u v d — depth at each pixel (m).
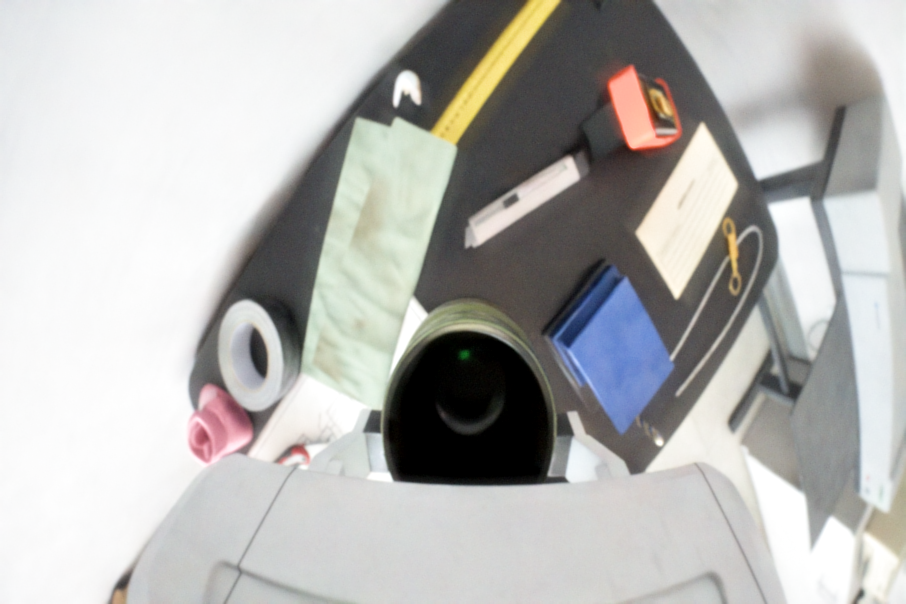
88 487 0.297
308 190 0.432
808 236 0.747
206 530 0.071
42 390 0.150
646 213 0.414
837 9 0.252
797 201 0.741
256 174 0.364
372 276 0.433
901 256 0.230
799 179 0.508
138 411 0.385
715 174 0.401
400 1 0.350
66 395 0.197
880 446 0.296
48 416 0.167
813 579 0.679
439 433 0.206
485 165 0.420
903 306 0.229
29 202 0.085
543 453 0.124
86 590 0.369
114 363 0.278
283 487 0.091
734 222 0.406
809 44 0.408
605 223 0.418
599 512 0.084
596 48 0.402
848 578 0.383
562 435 0.129
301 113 0.362
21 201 0.076
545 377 0.121
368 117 0.423
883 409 0.282
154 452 0.512
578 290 0.417
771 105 0.670
